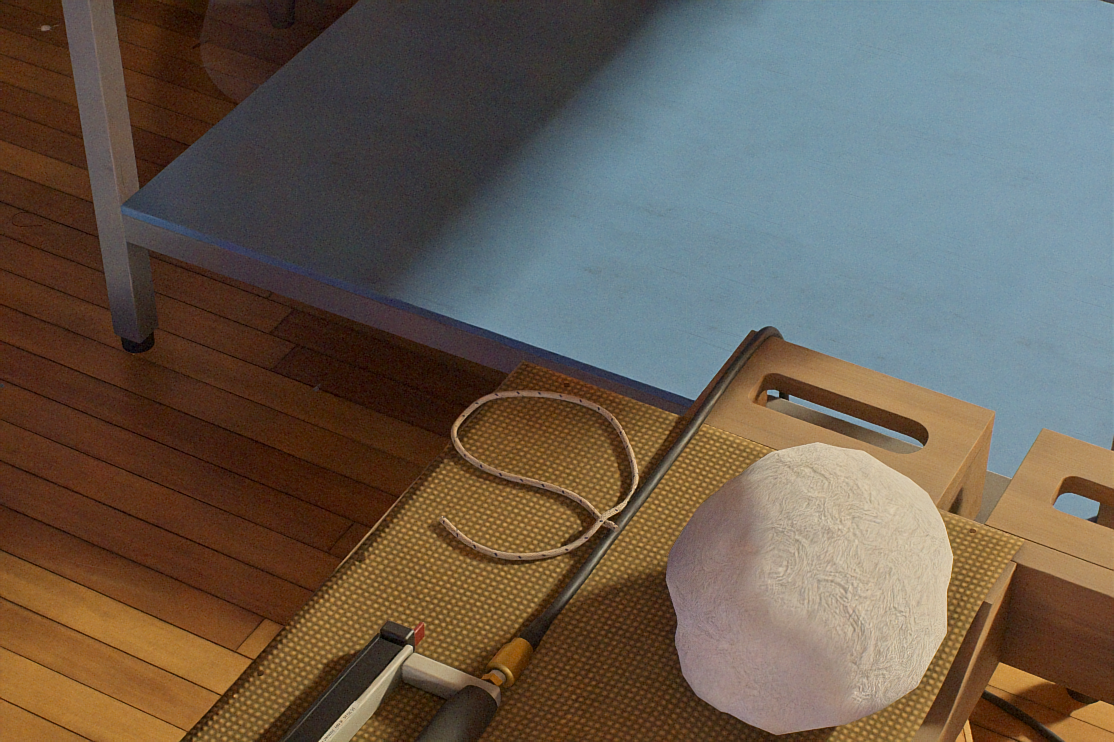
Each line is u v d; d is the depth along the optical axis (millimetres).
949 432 1869
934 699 1672
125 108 2707
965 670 1713
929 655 1631
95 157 2729
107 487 2722
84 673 2496
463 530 1781
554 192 2776
